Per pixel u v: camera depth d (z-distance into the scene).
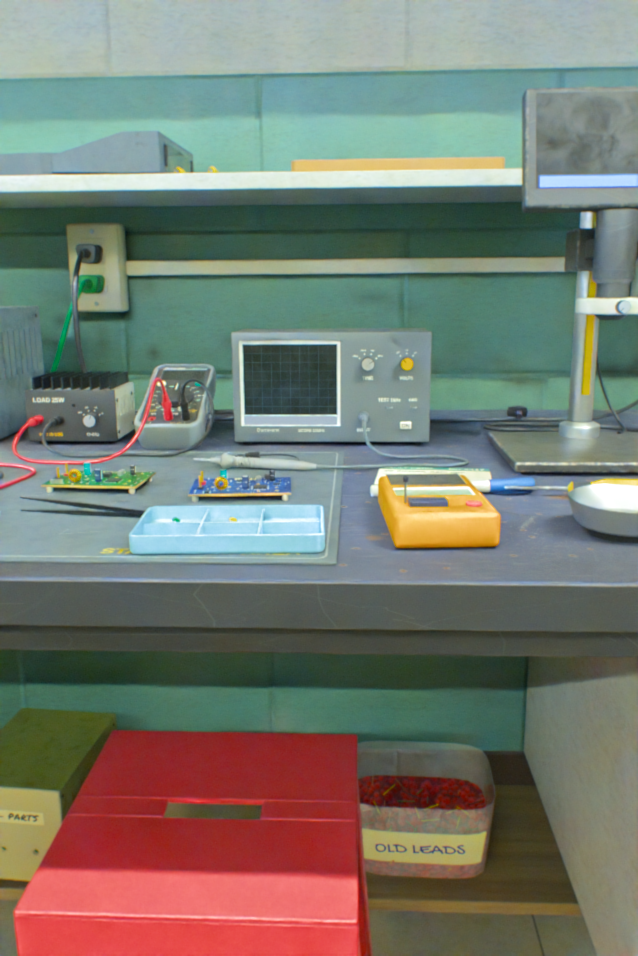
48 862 0.696
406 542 0.552
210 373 0.966
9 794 1.050
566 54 1.069
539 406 1.176
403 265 1.123
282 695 1.298
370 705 1.295
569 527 0.606
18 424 0.993
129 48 1.091
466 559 0.537
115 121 1.113
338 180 0.923
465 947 1.174
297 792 0.789
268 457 0.848
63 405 0.920
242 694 1.301
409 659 1.274
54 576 0.512
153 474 0.746
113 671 1.302
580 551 0.552
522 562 0.531
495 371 1.168
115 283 1.122
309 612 0.503
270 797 0.782
